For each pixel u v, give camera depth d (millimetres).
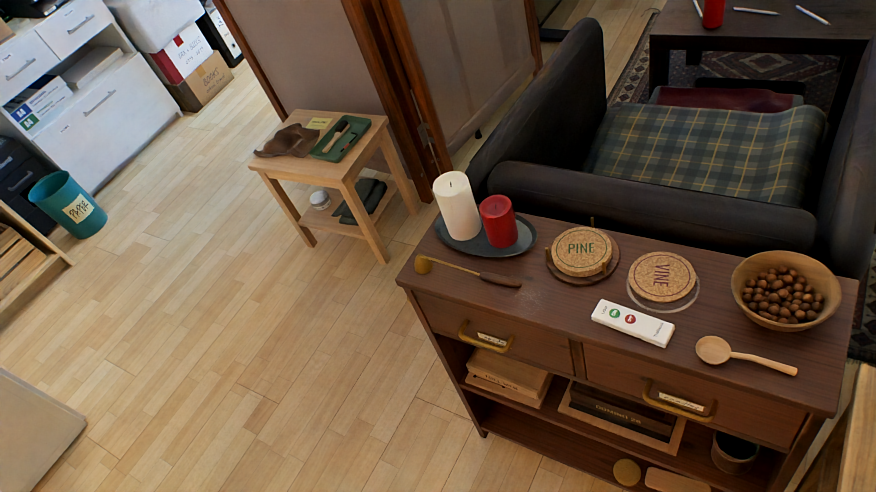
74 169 2758
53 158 2669
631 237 927
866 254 800
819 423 723
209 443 1770
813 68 2055
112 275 2450
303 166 1798
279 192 1984
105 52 2912
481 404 1448
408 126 1990
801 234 809
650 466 1303
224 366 1951
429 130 1996
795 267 777
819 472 927
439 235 1036
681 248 887
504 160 1152
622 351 815
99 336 2226
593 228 930
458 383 1298
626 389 913
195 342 2061
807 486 982
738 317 791
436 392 1662
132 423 1906
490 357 1276
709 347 772
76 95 2757
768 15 1603
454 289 961
